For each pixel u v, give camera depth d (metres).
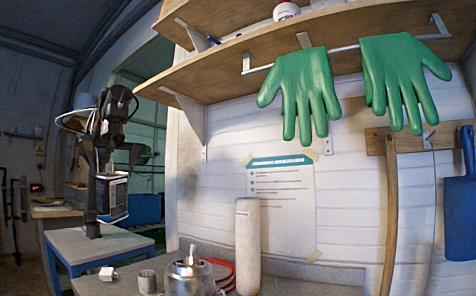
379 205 0.402
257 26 0.652
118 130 0.410
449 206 0.278
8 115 1.443
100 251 0.516
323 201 0.478
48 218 1.029
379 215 0.399
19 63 1.495
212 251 0.623
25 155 1.654
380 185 0.407
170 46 2.700
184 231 0.726
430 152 0.347
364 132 0.442
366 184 0.426
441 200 0.318
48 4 1.284
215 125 0.698
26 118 1.669
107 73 1.462
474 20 0.162
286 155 0.548
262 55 0.414
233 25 0.669
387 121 0.412
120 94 0.401
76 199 1.530
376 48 0.251
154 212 2.807
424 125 0.347
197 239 0.688
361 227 0.419
